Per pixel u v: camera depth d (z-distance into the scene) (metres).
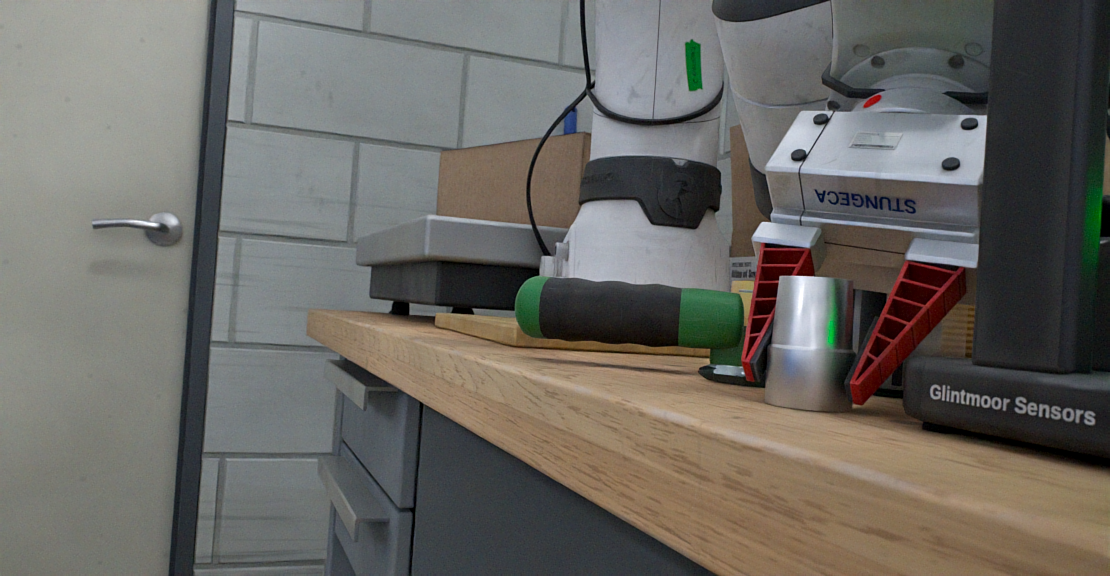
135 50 1.696
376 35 1.763
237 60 1.670
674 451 0.269
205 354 1.658
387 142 1.773
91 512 1.681
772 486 0.221
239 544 1.683
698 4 0.719
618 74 0.747
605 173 0.748
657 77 0.733
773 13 0.451
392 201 1.773
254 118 1.682
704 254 0.750
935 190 0.327
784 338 0.316
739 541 0.233
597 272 0.741
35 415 1.647
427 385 0.574
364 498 0.986
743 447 0.234
